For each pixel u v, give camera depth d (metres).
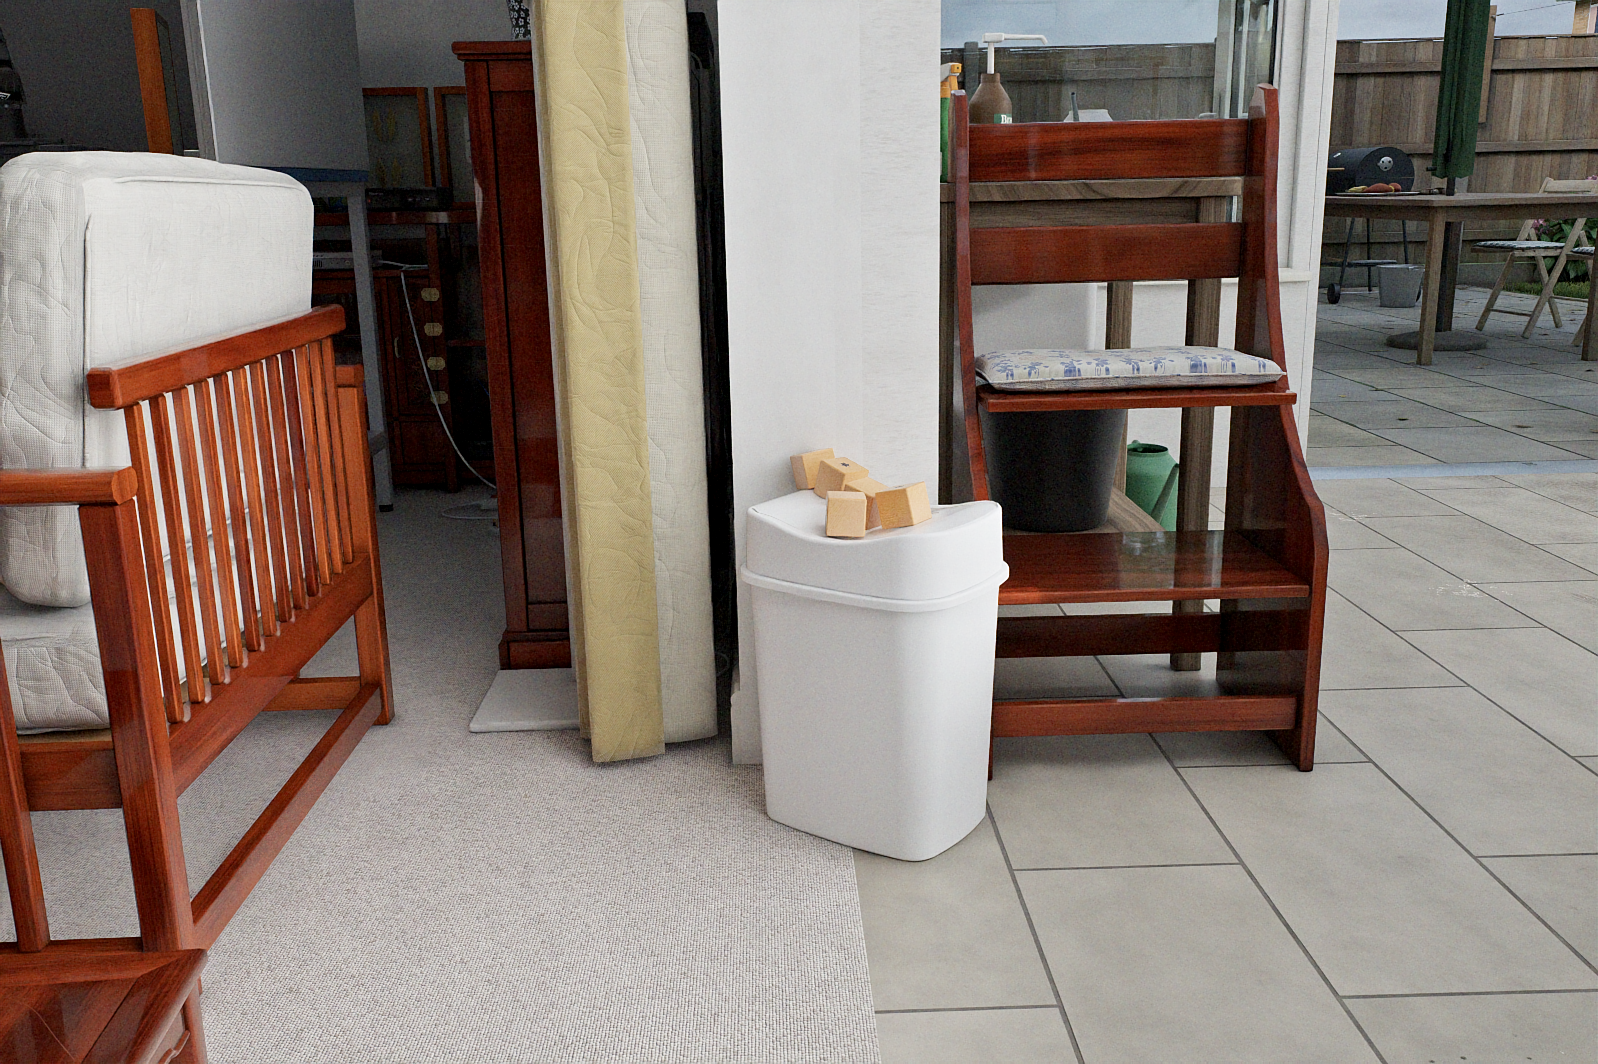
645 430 1.988
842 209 1.914
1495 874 1.739
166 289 1.549
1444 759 2.080
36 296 1.366
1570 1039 1.409
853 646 1.747
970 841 1.848
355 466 2.181
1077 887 1.723
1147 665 2.502
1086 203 2.277
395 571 3.223
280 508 2.010
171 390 1.509
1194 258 2.223
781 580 1.787
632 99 1.919
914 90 1.879
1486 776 2.019
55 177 1.356
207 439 1.617
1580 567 3.065
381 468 3.796
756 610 1.842
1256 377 2.048
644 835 1.884
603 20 1.849
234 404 1.794
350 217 3.633
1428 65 10.284
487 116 2.295
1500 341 7.100
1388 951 1.571
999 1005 1.481
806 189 1.906
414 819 1.947
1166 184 2.252
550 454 2.448
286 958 1.601
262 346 1.768
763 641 1.843
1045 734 2.038
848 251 1.928
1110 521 2.568
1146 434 3.884
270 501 1.818
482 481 4.203
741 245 1.922
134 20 3.092
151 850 1.447
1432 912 1.652
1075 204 2.277
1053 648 2.372
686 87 1.933
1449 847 1.809
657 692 2.086
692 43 2.983
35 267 1.360
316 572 1.978
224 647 1.801
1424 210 6.254
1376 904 1.672
